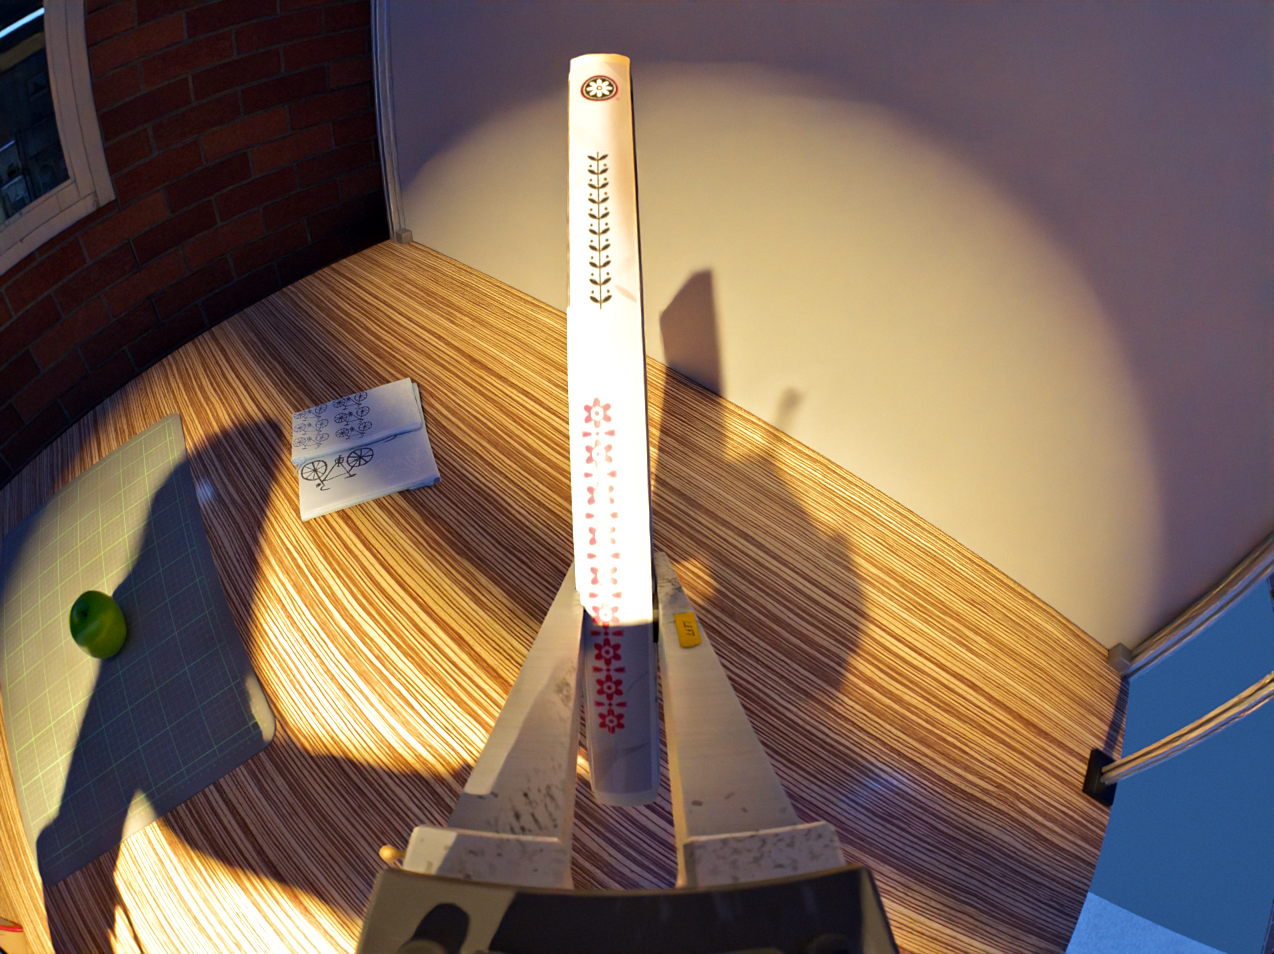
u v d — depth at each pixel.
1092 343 0.367
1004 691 0.462
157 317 0.797
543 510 0.579
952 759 0.411
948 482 0.572
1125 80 0.204
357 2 0.721
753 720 0.440
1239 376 0.249
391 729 0.396
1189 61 0.141
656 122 0.543
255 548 0.493
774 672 0.475
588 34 0.507
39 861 0.155
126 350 0.759
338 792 0.347
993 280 0.412
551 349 0.780
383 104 0.780
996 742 0.420
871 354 0.555
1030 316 0.403
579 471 0.142
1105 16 0.177
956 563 0.581
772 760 0.415
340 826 0.326
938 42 0.304
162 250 0.726
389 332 0.782
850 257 0.504
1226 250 0.211
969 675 0.476
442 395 0.690
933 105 0.349
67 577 0.395
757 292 0.607
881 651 0.495
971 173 0.366
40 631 0.334
